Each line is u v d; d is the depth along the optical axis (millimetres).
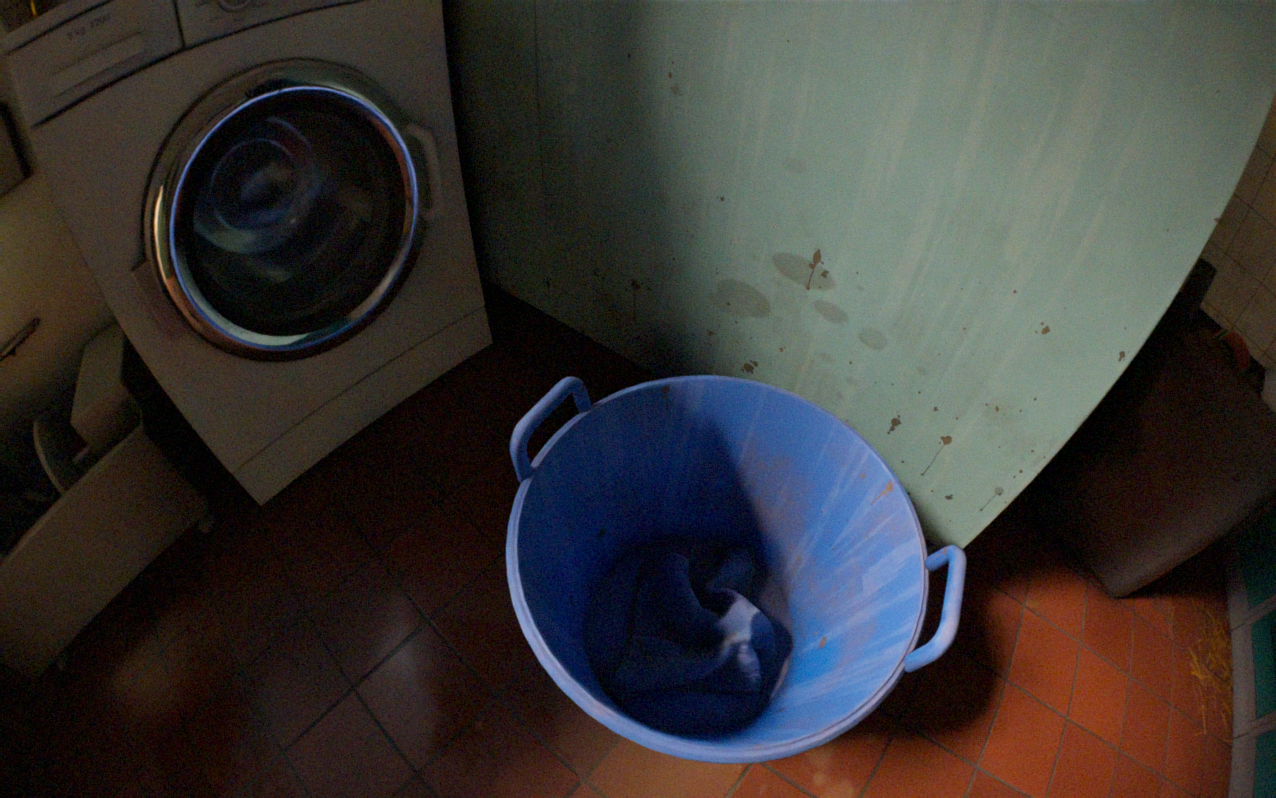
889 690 296
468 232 778
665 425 545
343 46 411
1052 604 633
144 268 331
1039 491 754
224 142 346
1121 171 213
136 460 437
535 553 410
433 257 746
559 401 418
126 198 283
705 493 639
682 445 574
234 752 398
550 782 467
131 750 330
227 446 561
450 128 626
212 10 242
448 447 806
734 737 379
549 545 457
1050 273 302
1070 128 225
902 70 287
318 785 406
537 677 558
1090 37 170
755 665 536
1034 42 203
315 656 526
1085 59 184
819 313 495
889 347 460
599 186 586
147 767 326
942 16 236
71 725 297
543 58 497
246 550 615
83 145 201
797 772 485
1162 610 595
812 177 405
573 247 695
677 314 641
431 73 540
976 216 323
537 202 684
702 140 453
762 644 575
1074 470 652
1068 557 697
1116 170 216
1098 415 598
